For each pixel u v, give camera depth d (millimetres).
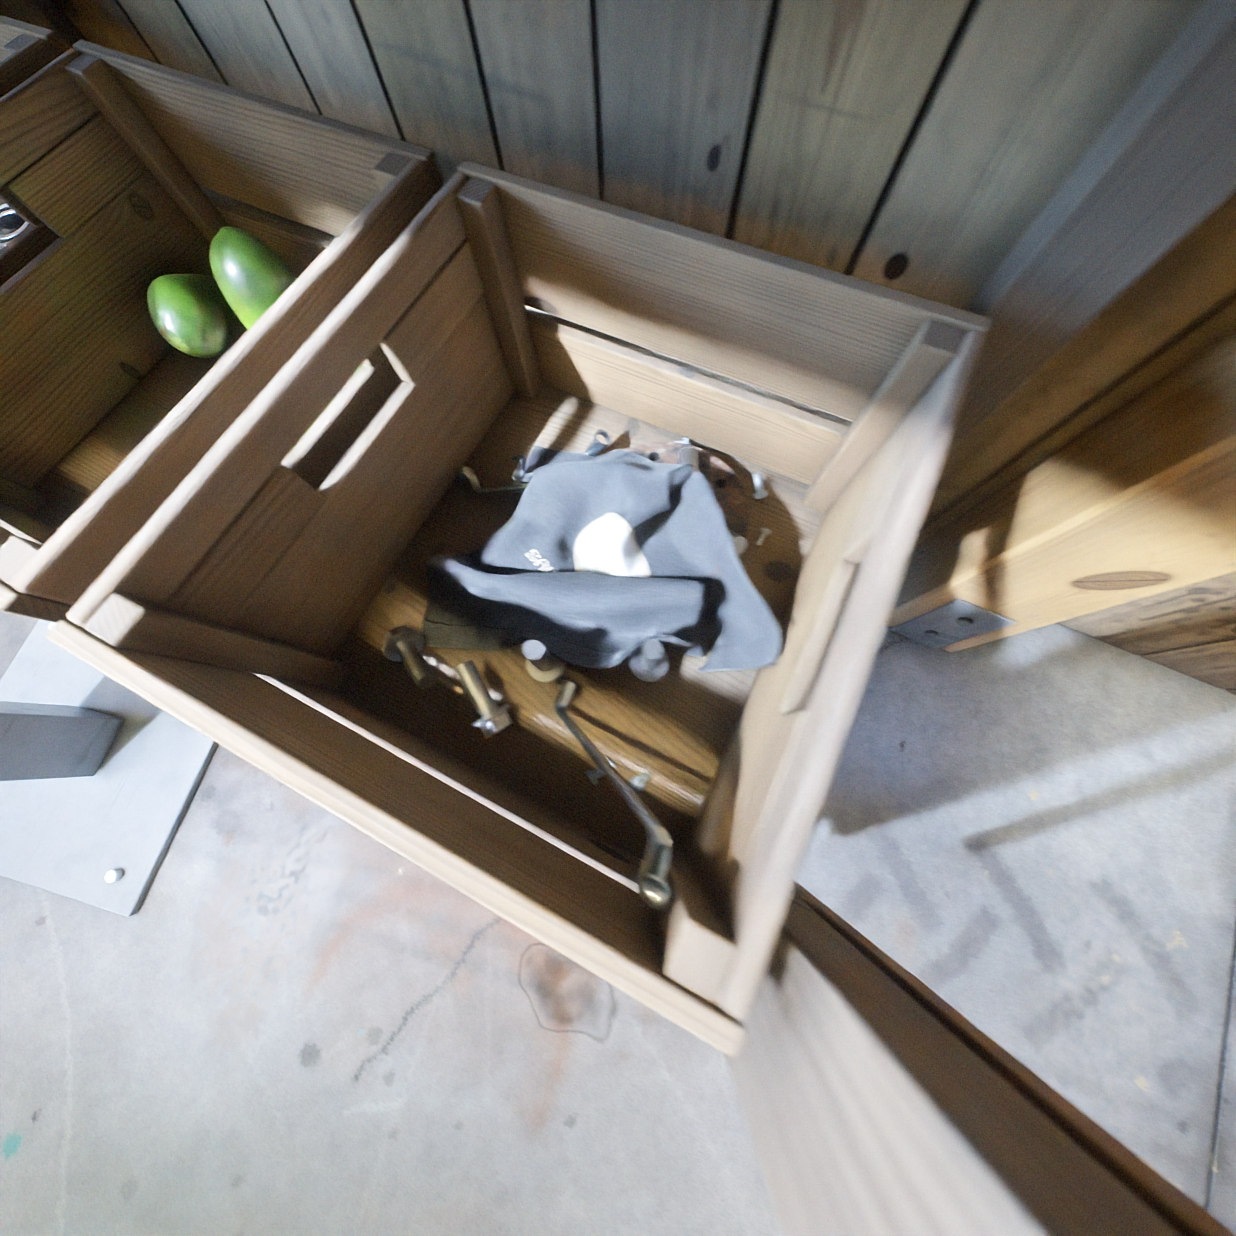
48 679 753
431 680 353
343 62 476
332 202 385
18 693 748
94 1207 561
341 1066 595
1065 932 611
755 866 192
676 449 416
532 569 386
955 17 284
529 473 403
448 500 436
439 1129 572
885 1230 102
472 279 349
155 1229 553
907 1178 102
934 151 338
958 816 658
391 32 432
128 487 244
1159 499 361
